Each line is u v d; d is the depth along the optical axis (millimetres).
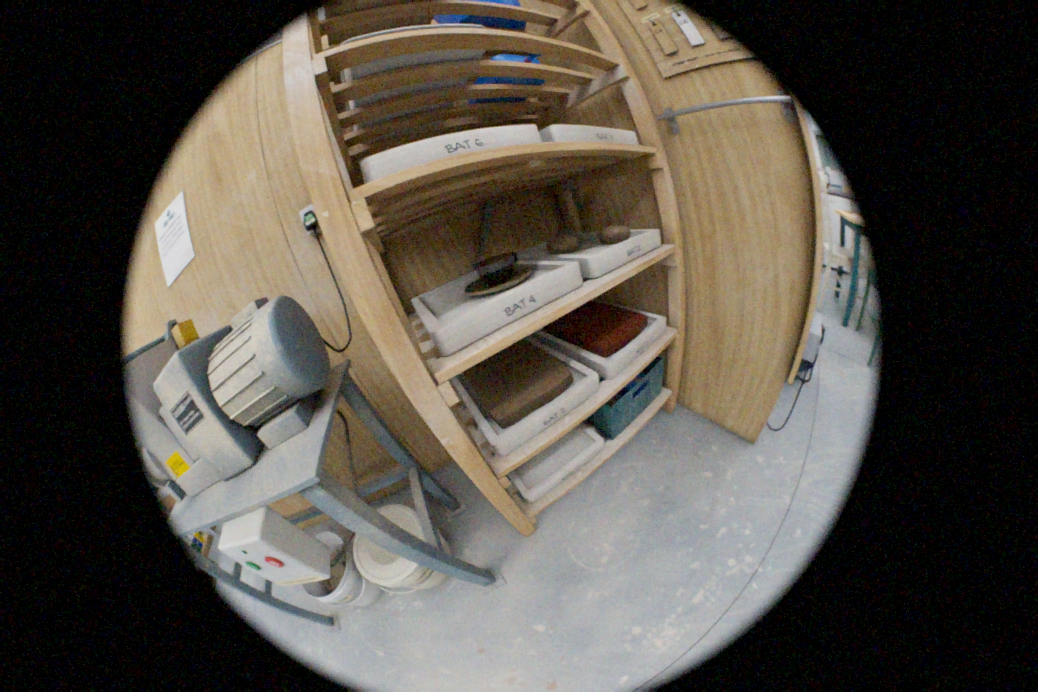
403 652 267
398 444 618
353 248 244
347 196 228
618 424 700
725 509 414
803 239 220
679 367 737
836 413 286
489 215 769
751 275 405
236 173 330
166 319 282
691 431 722
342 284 644
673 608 249
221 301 434
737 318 495
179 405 136
